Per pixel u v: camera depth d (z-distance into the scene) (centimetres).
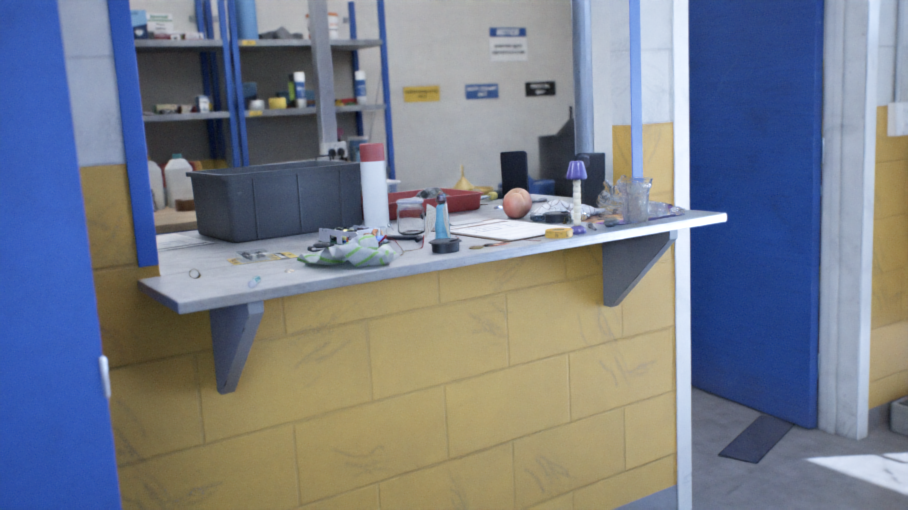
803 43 308.6
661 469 261.9
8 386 120.3
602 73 245.9
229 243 214.7
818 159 311.9
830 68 305.4
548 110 678.4
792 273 325.7
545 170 634.9
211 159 519.8
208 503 185.2
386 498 209.5
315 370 195.4
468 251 183.6
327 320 195.6
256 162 554.8
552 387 234.5
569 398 238.3
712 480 290.6
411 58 607.3
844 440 317.7
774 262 332.9
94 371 126.3
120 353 171.8
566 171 622.1
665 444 261.6
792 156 319.0
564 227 207.8
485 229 211.4
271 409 190.6
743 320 351.1
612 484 251.2
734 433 329.6
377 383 204.6
